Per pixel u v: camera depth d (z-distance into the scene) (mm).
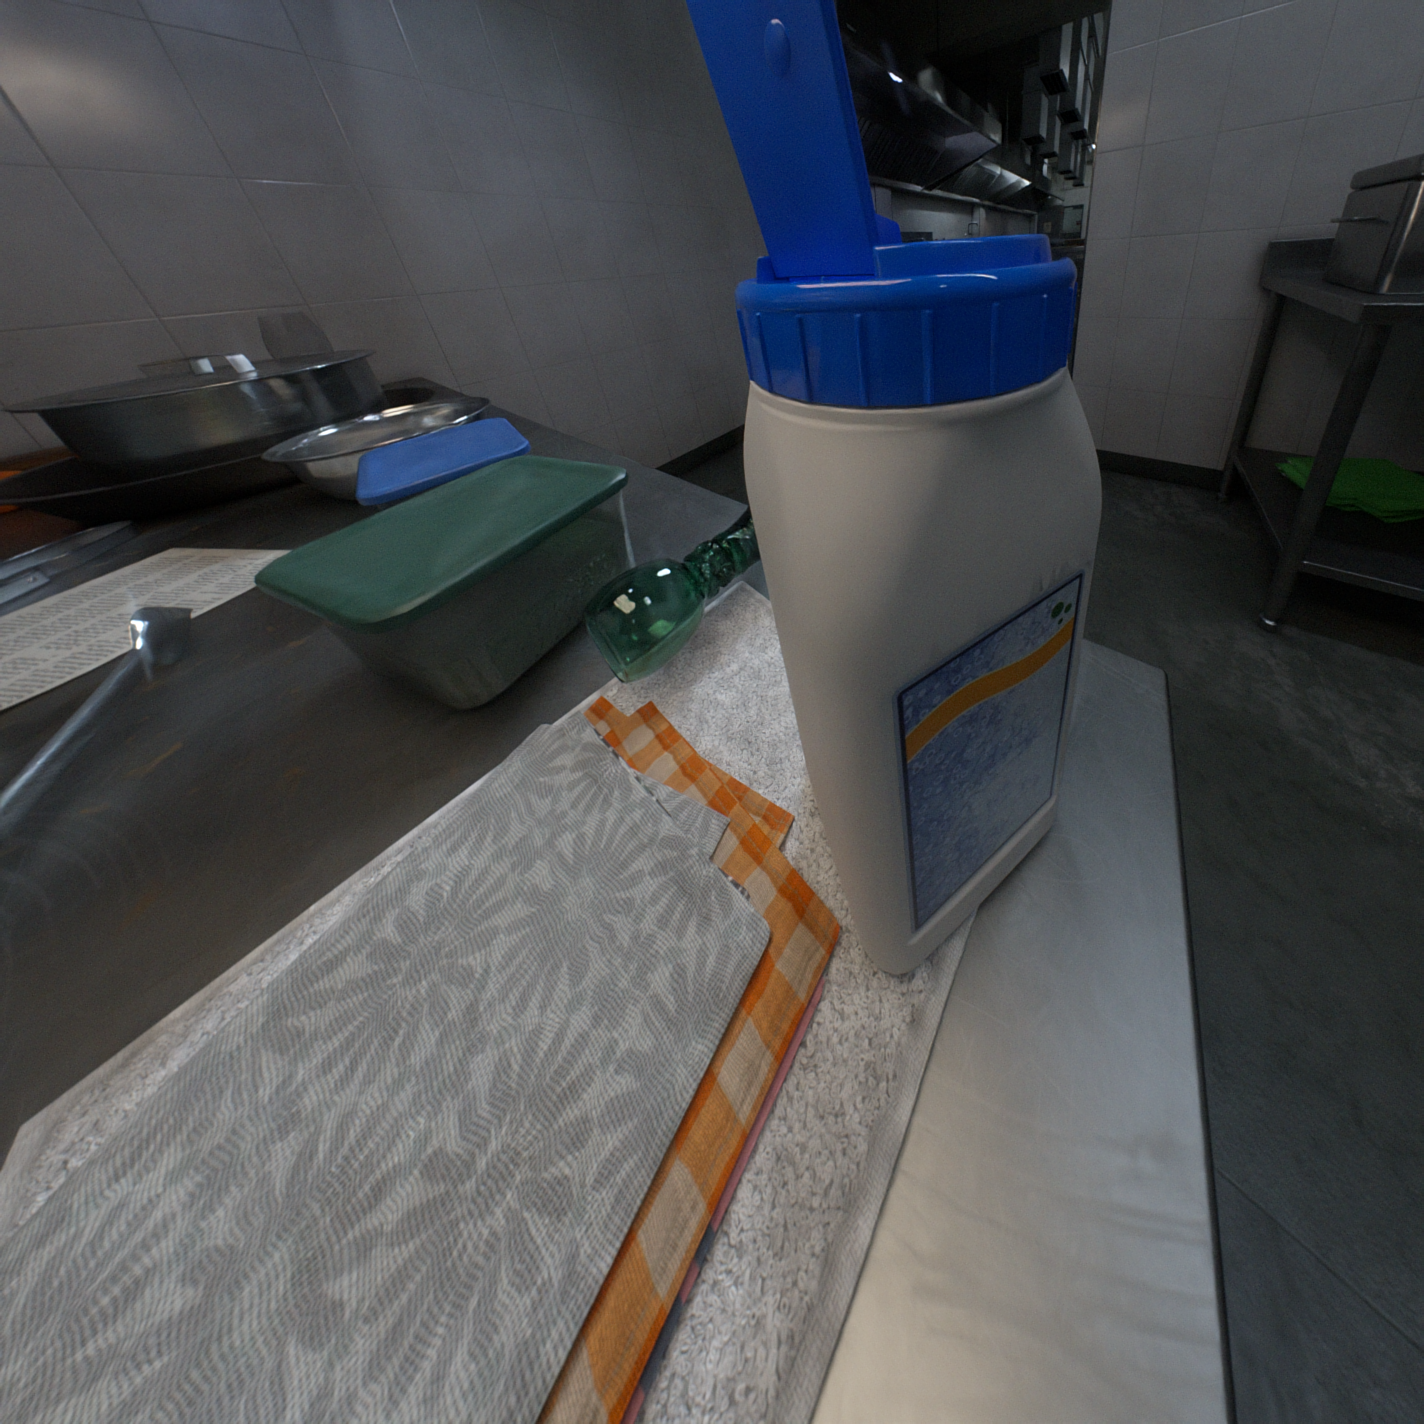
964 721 111
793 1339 96
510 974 142
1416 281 755
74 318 797
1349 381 792
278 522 473
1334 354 1267
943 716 105
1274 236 1251
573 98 1450
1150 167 1352
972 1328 97
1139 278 1470
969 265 76
